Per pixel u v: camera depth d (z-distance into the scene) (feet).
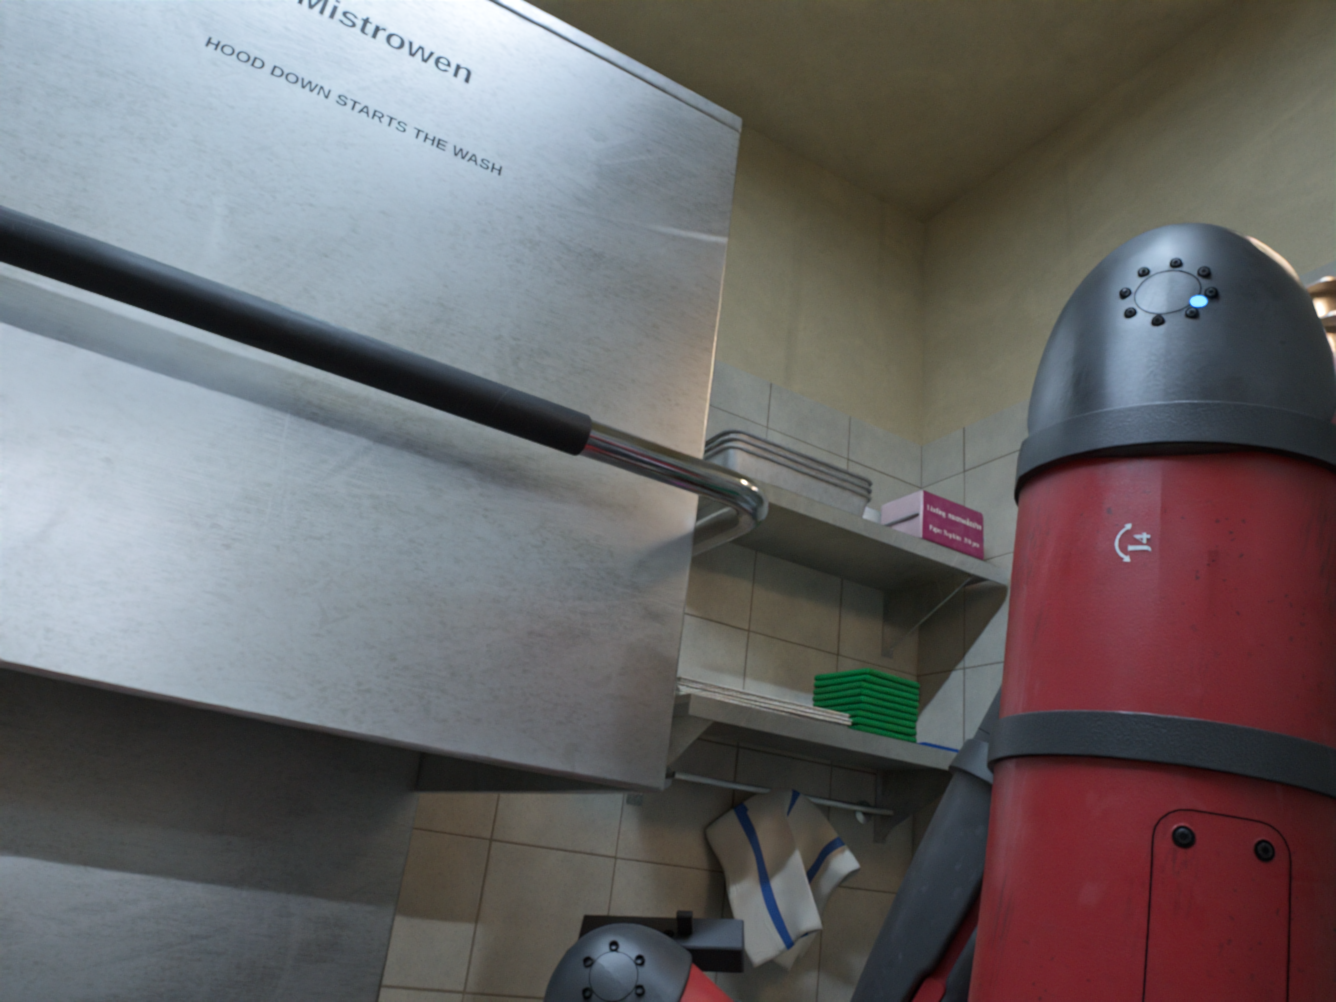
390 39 2.312
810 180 6.610
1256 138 4.661
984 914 0.884
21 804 3.150
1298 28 4.596
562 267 2.379
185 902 3.320
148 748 3.406
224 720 3.567
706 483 2.126
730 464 4.579
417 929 3.907
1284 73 4.606
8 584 1.578
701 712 4.010
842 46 5.704
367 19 2.294
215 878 3.393
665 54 5.941
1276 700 0.778
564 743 2.017
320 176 2.109
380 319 2.084
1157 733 0.789
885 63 5.781
